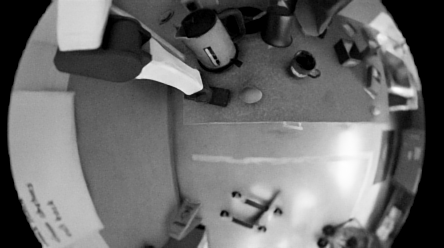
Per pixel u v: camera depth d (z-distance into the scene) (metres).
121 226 0.693
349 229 0.732
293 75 0.356
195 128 1.515
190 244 1.221
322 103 0.346
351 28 0.215
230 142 1.392
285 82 0.387
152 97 1.249
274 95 0.405
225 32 0.296
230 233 1.496
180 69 0.229
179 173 1.657
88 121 0.574
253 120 0.437
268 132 1.253
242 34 0.344
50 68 0.212
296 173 1.175
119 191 0.787
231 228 1.482
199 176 1.556
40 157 0.193
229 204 1.458
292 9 0.115
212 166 1.486
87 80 0.523
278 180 1.247
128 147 0.950
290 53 0.365
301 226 1.149
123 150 0.893
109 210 0.638
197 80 0.299
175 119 1.600
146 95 1.159
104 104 0.703
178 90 1.554
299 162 1.159
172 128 1.626
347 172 0.930
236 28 0.396
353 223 0.804
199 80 0.313
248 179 1.358
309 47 0.333
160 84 1.360
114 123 0.808
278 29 0.253
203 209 1.593
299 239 1.150
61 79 0.318
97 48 0.073
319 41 0.311
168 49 0.769
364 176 0.808
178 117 1.582
